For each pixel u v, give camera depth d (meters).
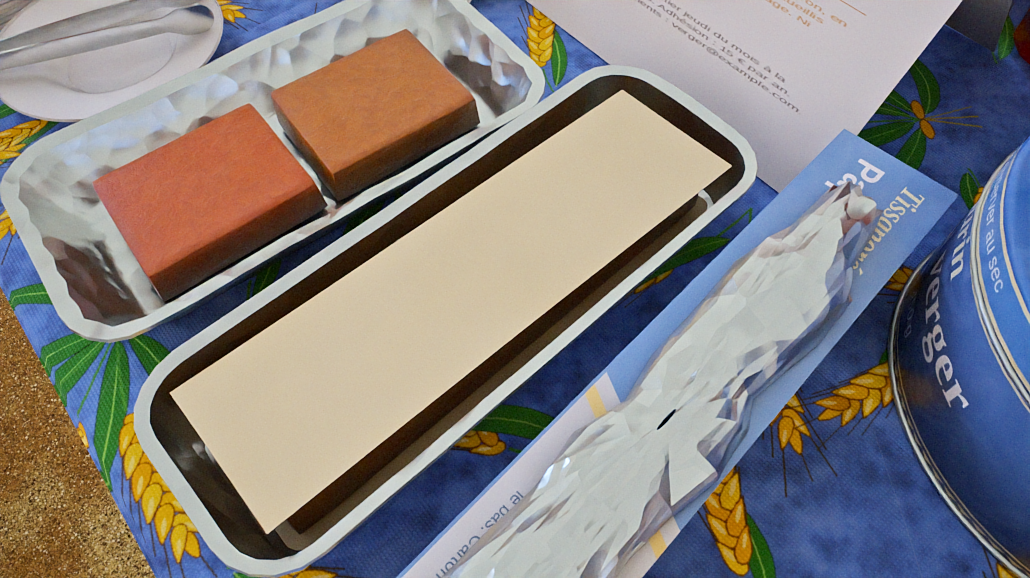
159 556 0.257
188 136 0.333
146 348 0.301
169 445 0.248
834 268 0.245
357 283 0.277
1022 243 0.219
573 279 0.276
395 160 0.340
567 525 0.199
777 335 0.234
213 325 0.265
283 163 0.323
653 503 0.209
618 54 0.384
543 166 0.308
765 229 0.271
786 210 0.276
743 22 0.339
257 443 0.243
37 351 0.305
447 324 0.266
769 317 0.236
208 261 0.307
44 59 0.362
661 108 0.335
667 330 0.249
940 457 0.262
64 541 0.997
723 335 0.233
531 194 0.300
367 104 0.342
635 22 0.375
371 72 0.354
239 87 0.355
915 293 0.291
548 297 0.271
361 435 0.243
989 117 0.369
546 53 0.395
